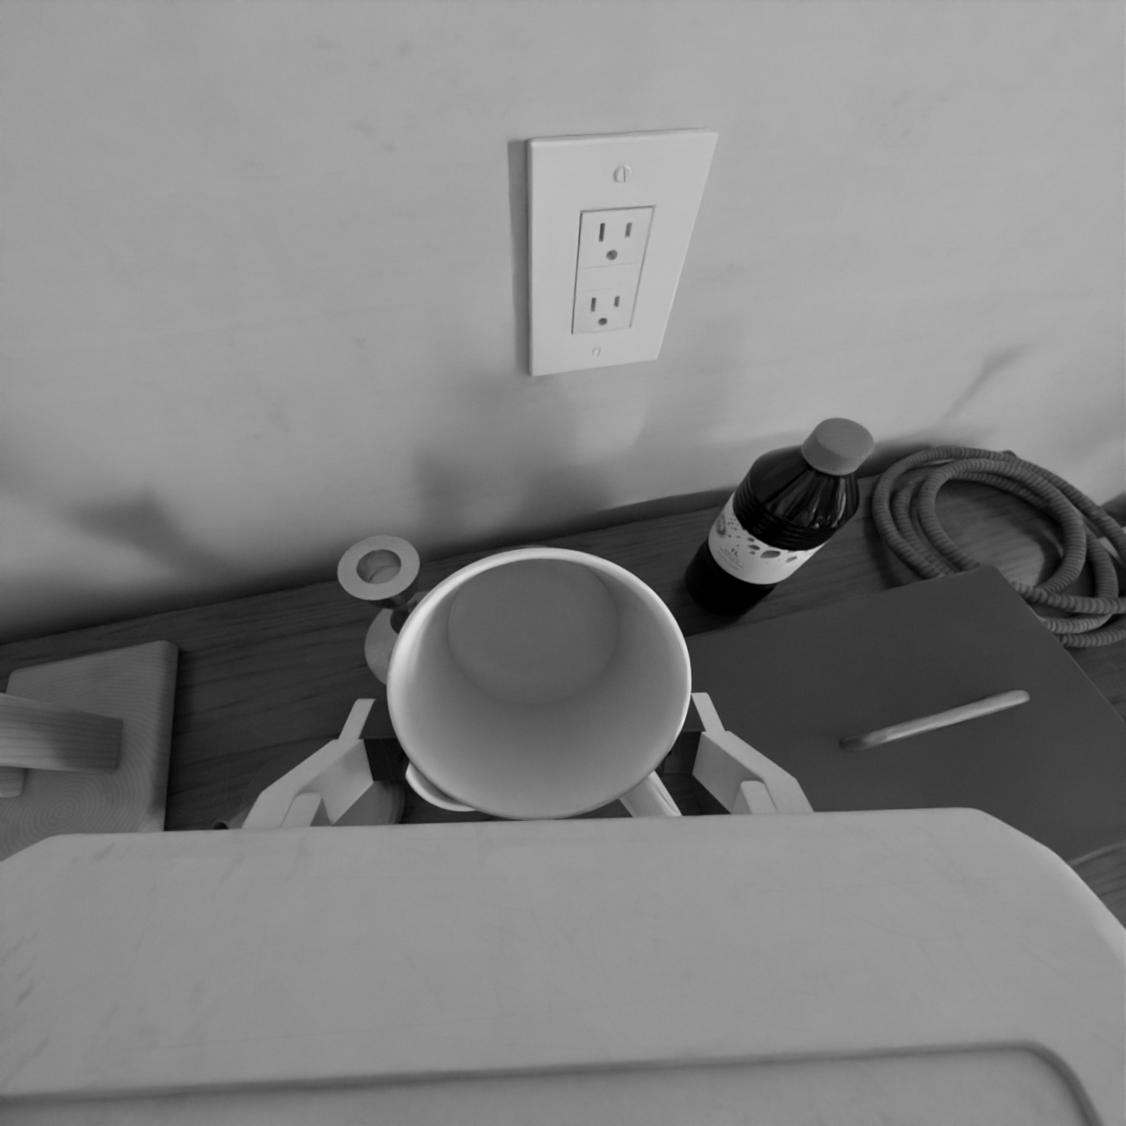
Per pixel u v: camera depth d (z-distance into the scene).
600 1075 0.071
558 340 0.287
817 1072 0.072
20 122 0.163
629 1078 0.071
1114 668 0.415
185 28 0.155
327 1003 0.076
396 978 0.079
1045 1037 0.074
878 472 0.568
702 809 0.344
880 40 0.203
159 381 0.255
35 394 0.245
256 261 0.217
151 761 0.329
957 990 0.079
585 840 0.099
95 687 0.349
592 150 0.207
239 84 0.168
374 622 0.402
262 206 0.200
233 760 0.350
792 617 0.342
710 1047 0.072
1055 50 0.223
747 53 0.196
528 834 0.101
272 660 0.386
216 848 0.097
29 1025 0.073
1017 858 0.098
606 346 0.300
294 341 0.254
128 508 0.327
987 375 0.445
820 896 0.091
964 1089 0.070
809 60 0.203
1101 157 0.277
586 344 0.295
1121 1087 0.069
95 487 0.305
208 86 0.167
